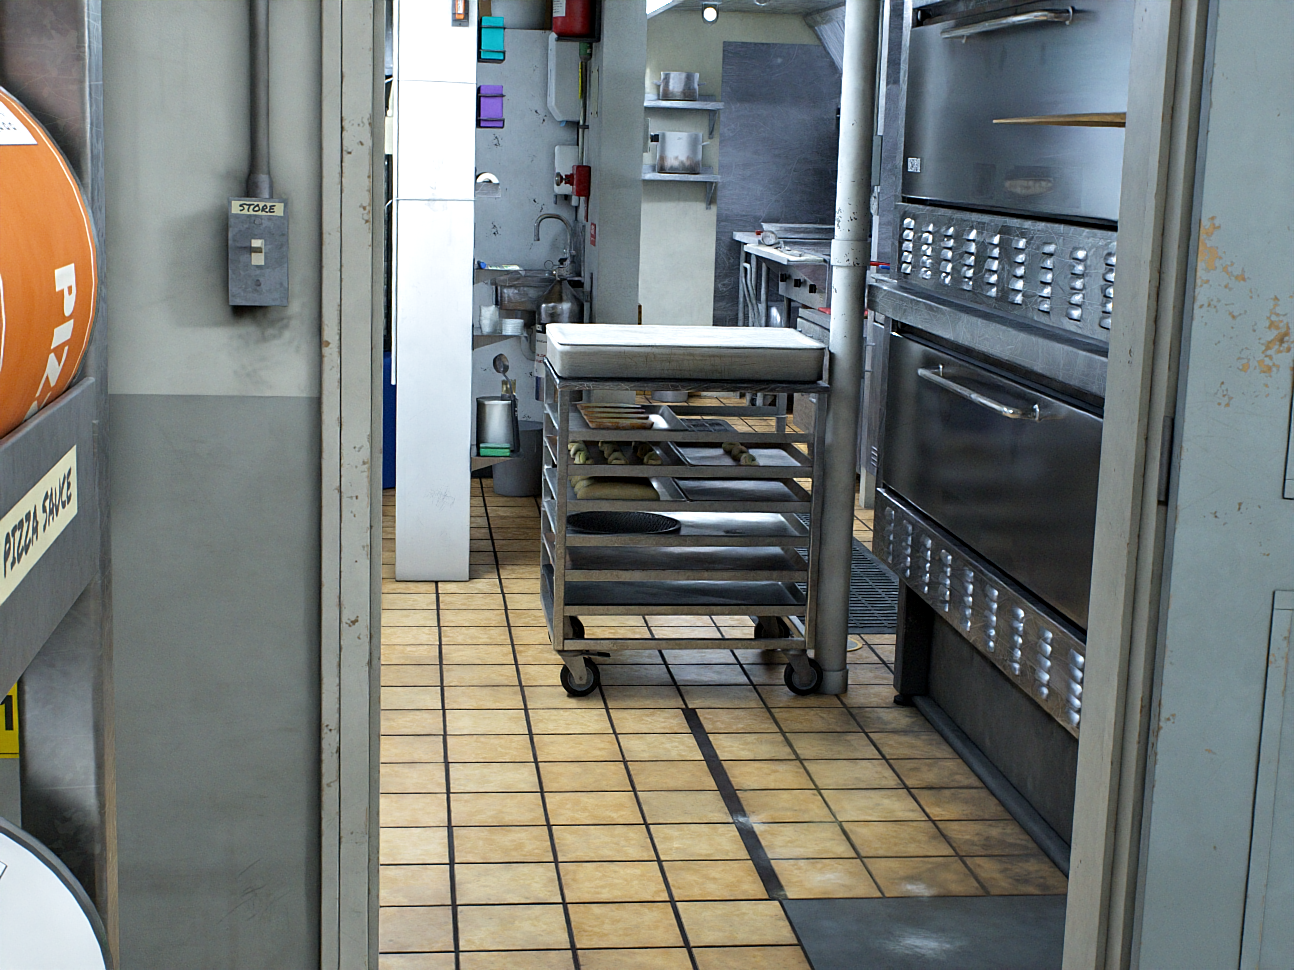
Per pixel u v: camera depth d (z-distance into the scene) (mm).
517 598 5733
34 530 586
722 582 5067
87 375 698
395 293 5743
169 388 1926
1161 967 2093
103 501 719
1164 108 2022
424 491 5857
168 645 1973
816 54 10250
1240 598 2015
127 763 1990
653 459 4735
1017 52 3635
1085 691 2269
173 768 1997
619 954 3235
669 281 10384
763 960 3229
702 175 10001
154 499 1944
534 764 4208
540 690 4778
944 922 3414
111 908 748
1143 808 2099
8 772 1977
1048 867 3688
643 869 3618
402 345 5768
